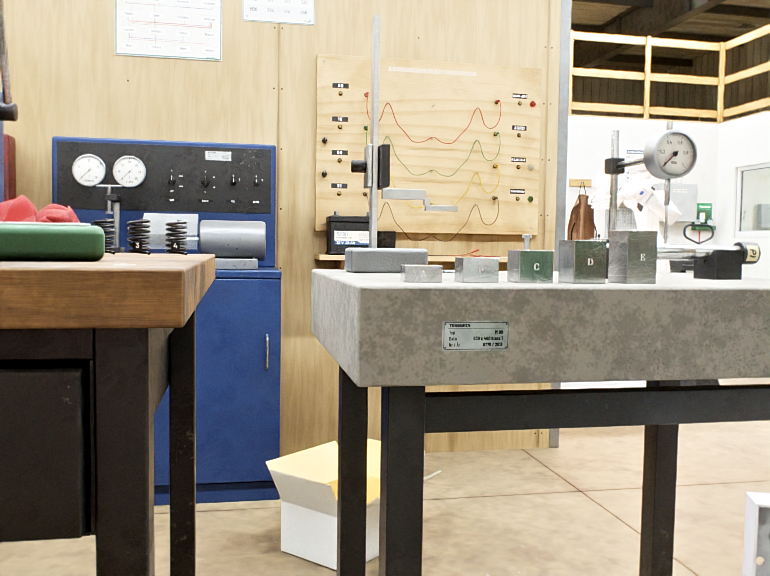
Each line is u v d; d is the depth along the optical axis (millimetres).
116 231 2772
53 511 542
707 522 2504
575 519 2517
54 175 2850
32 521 540
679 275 1140
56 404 538
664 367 781
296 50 3098
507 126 3271
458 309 733
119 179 2888
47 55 2912
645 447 1242
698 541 2339
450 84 3210
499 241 3320
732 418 855
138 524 568
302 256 3153
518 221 3306
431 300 727
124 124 2983
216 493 2624
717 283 872
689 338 785
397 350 724
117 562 567
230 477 2616
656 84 16631
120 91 2973
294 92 3107
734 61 14375
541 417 809
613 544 2307
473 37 3243
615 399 825
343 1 3124
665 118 16731
